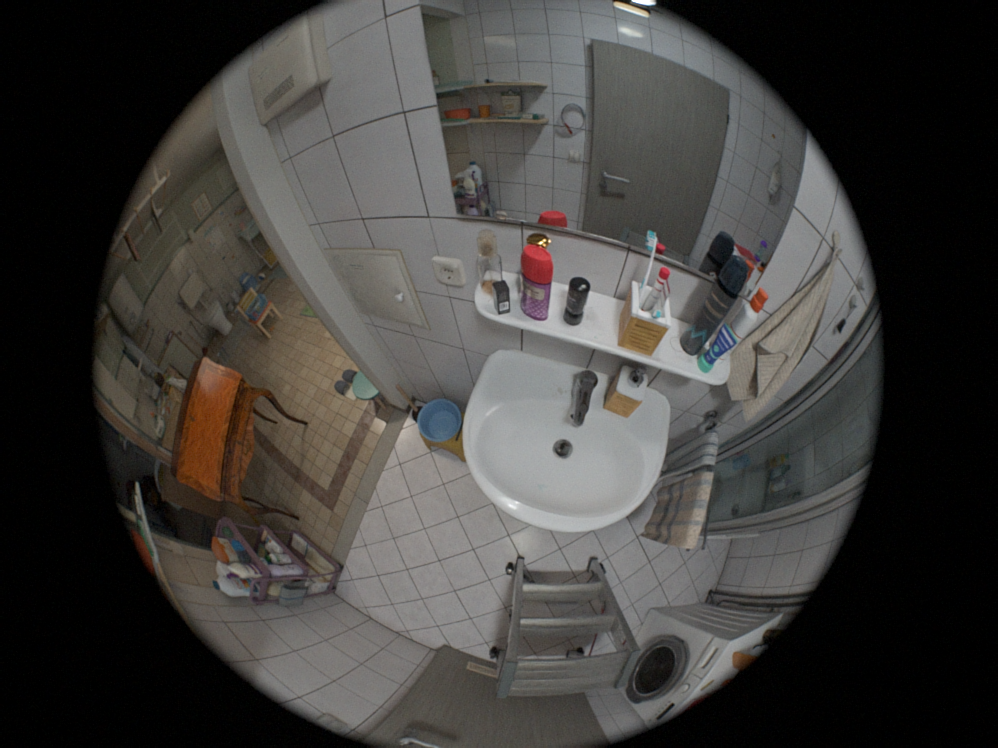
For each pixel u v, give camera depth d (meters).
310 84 0.180
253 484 1.412
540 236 0.432
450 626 0.960
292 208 0.544
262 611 0.416
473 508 1.349
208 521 1.136
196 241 1.642
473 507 1.352
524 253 0.407
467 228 0.514
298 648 0.342
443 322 0.850
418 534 1.281
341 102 0.270
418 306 0.814
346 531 1.281
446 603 1.048
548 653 0.802
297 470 1.490
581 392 0.649
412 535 1.278
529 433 0.833
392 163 0.409
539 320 0.505
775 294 0.280
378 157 0.399
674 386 0.669
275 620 0.425
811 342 0.232
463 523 1.307
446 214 0.497
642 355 0.448
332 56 0.149
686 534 0.502
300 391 1.827
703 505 0.517
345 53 0.152
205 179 1.235
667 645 0.442
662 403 0.707
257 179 0.374
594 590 0.821
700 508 0.517
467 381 1.168
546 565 1.140
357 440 1.596
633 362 0.666
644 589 0.942
